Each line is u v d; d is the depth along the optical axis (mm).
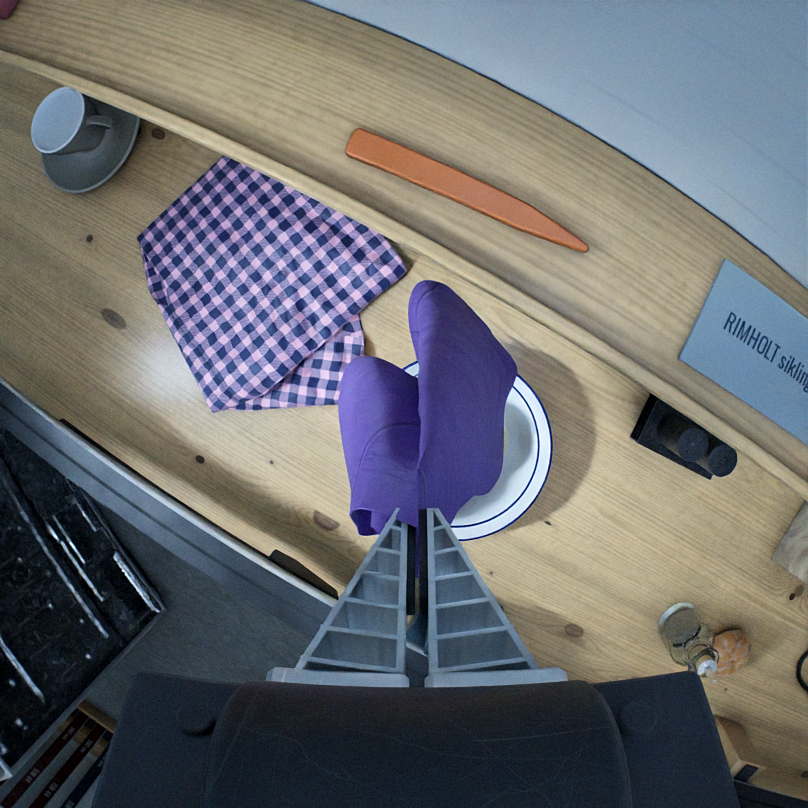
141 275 628
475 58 270
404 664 114
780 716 643
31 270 638
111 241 625
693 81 177
